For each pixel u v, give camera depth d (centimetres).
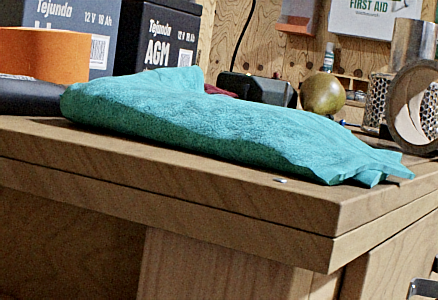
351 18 307.1
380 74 86.5
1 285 60.0
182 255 39.0
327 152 38.8
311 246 33.5
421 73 67.2
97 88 47.5
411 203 48.5
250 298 37.0
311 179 38.6
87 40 63.7
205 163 38.9
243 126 41.4
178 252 39.1
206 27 131.1
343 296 43.9
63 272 55.9
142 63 92.6
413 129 70.2
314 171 37.0
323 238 33.1
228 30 358.8
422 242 60.4
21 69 62.1
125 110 45.4
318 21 330.1
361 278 43.0
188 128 42.6
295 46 339.3
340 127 45.7
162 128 43.7
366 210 36.8
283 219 34.2
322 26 329.4
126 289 52.7
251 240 35.4
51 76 62.3
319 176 36.8
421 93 70.3
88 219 53.7
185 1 98.1
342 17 309.5
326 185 37.1
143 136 45.4
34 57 61.6
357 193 35.9
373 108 93.8
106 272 53.5
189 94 46.1
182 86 54.3
